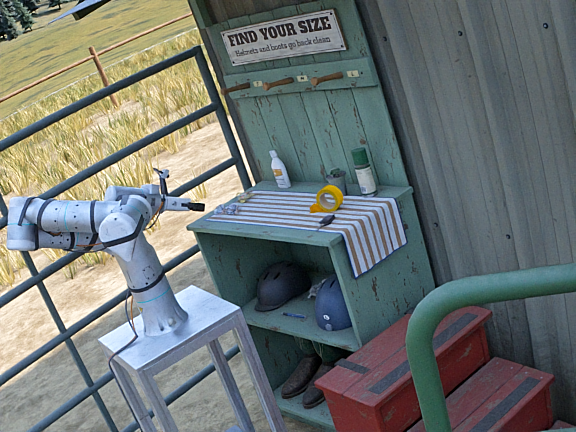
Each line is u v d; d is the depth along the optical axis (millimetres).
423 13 2074
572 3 1694
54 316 2799
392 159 2510
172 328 2477
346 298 2502
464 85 2143
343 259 2438
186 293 2693
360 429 2426
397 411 2358
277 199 2857
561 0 1692
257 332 3285
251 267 3173
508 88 2035
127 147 2792
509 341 2700
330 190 2513
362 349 2503
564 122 1965
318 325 2842
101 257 6035
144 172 7622
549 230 2252
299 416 3276
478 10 1922
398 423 2377
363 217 2432
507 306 2598
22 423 4175
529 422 2381
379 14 2197
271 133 2889
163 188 2691
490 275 1045
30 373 4686
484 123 2187
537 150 2101
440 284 2793
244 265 3148
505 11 1862
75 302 5420
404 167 2567
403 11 2123
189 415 3643
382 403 2257
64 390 4320
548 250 2304
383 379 2323
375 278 2553
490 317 2441
